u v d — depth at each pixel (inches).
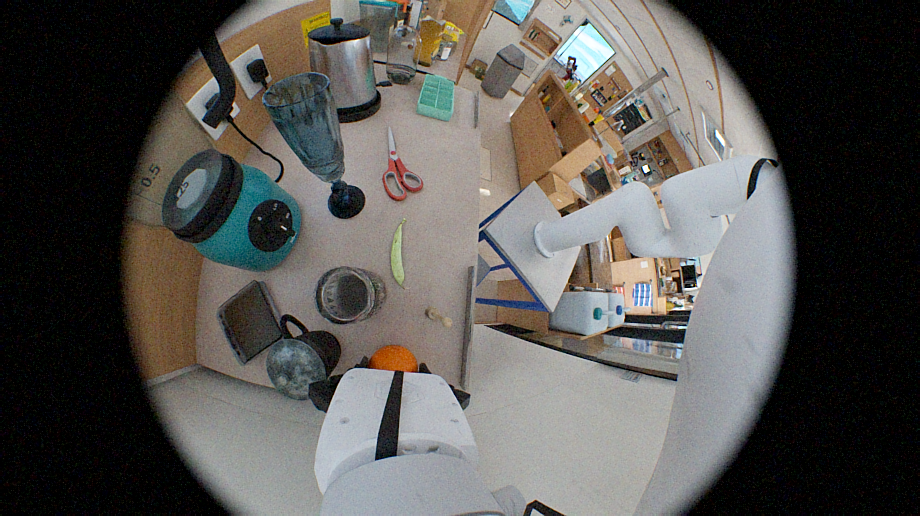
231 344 4.91
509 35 51.43
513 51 50.22
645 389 7.76
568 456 4.55
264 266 6.16
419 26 16.03
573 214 13.92
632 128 81.67
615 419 6.03
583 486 2.74
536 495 2.94
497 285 54.51
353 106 9.19
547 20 36.49
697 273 57.20
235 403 3.51
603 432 5.38
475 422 8.05
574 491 2.66
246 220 4.04
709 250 4.42
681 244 6.13
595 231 11.93
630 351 13.32
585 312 26.33
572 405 8.71
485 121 68.91
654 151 78.27
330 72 5.84
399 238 10.40
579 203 57.34
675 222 5.98
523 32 47.73
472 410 9.31
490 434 6.95
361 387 3.67
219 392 3.29
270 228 5.08
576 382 11.94
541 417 8.04
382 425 2.10
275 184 5.55
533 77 77.63
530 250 17.55
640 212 8.07
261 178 4.55
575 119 42.01
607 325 28.61
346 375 4.10
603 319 27.46
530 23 41.08
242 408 3.56
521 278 17.54
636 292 56.92
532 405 9.53
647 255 9.05
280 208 5.66
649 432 3.89
